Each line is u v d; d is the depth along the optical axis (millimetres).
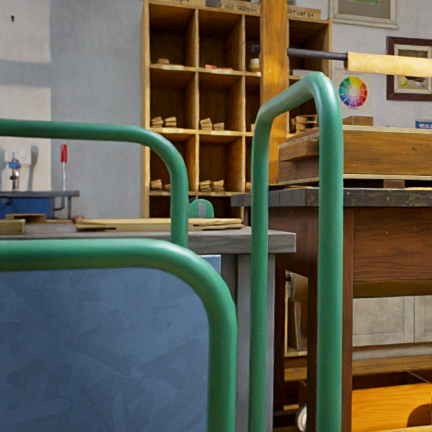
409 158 1395
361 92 4556
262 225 1071
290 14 3859
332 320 715
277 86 2143
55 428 942
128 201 4064
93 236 1131
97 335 972
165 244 625
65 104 3958
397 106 4648
